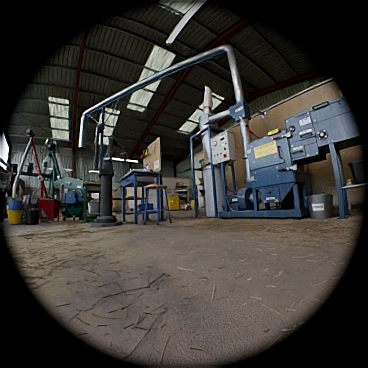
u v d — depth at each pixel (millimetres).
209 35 5997
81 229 1910
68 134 10983
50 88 7249
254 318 268
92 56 6368
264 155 2021
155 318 284
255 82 9006
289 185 1767
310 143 1584
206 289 402
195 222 2193
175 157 17424
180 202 12194
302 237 836
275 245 764
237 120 2693
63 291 383
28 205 3577
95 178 13414
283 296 325
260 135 3260
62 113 9073
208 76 8553
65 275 496
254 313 283
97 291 400
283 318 250
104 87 8134
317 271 413
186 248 846
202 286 421
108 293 386
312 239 781
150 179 2804
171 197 11807
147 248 887
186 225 1905
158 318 292
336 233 799
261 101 9707
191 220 2548
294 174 1723
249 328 242
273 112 3017
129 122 11177
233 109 2769
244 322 261
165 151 15823
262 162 2044
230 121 11812
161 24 5505
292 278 403
